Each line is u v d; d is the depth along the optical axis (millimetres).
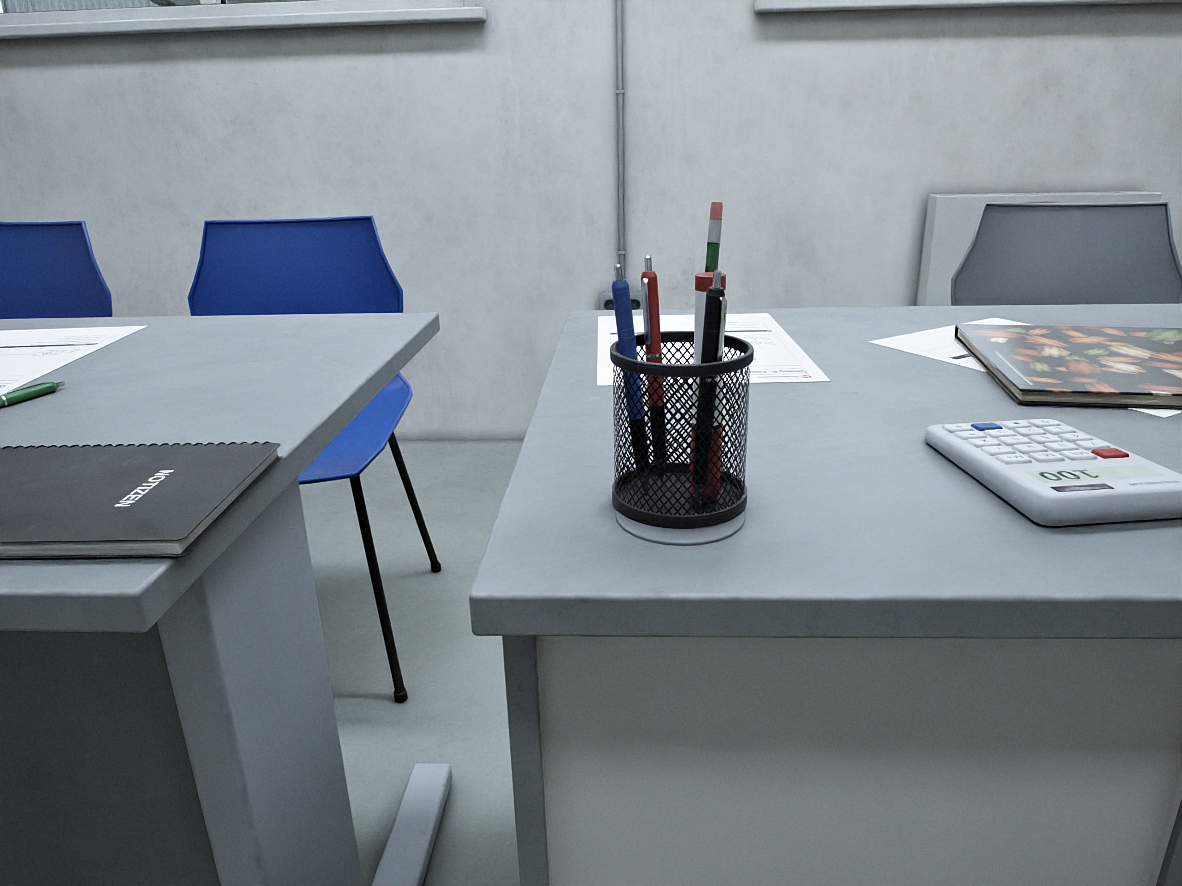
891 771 485
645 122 2363
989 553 435
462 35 2306
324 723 774
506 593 409
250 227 1623
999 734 472
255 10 2384
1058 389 657
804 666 462
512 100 2359
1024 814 491
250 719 624
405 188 2457
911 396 692
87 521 469
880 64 2282
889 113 2325
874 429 618
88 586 423
